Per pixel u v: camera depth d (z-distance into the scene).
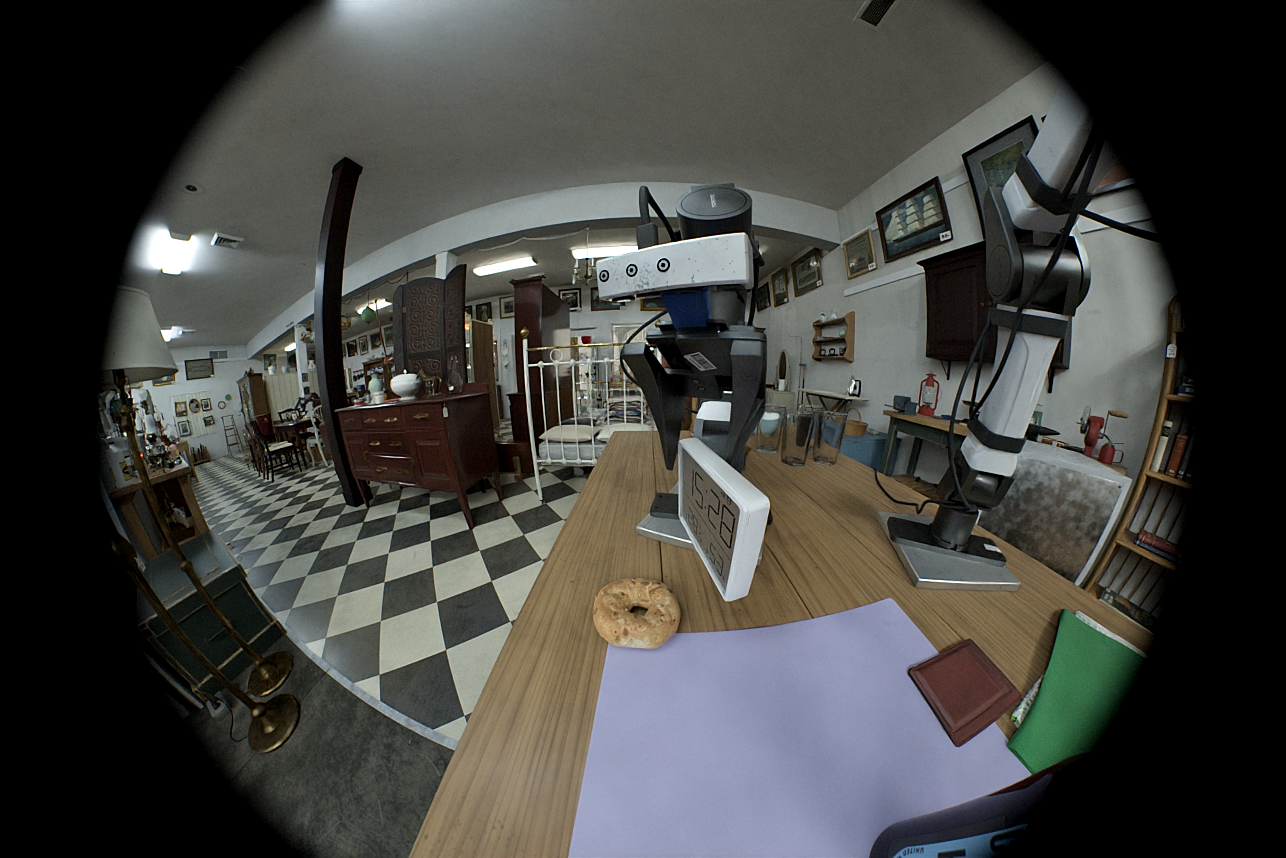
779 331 4.122
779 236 2.352
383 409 1.234
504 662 0.157
